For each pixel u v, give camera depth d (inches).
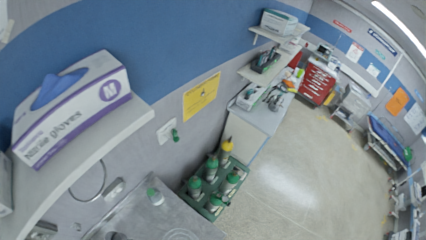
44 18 3.95
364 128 115.31
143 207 28.64
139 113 9.44
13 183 2.84
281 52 60.49
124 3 9.51
